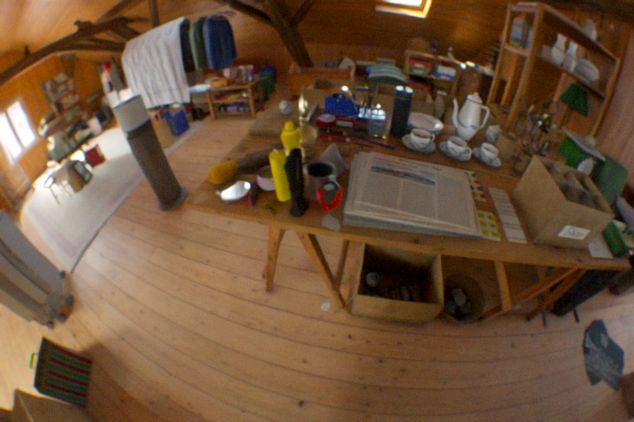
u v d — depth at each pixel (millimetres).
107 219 1623
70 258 1270
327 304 1185
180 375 850
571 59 674
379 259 1223
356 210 594
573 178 493
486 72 2358
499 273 997
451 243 543
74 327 868
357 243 1468
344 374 916
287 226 615
